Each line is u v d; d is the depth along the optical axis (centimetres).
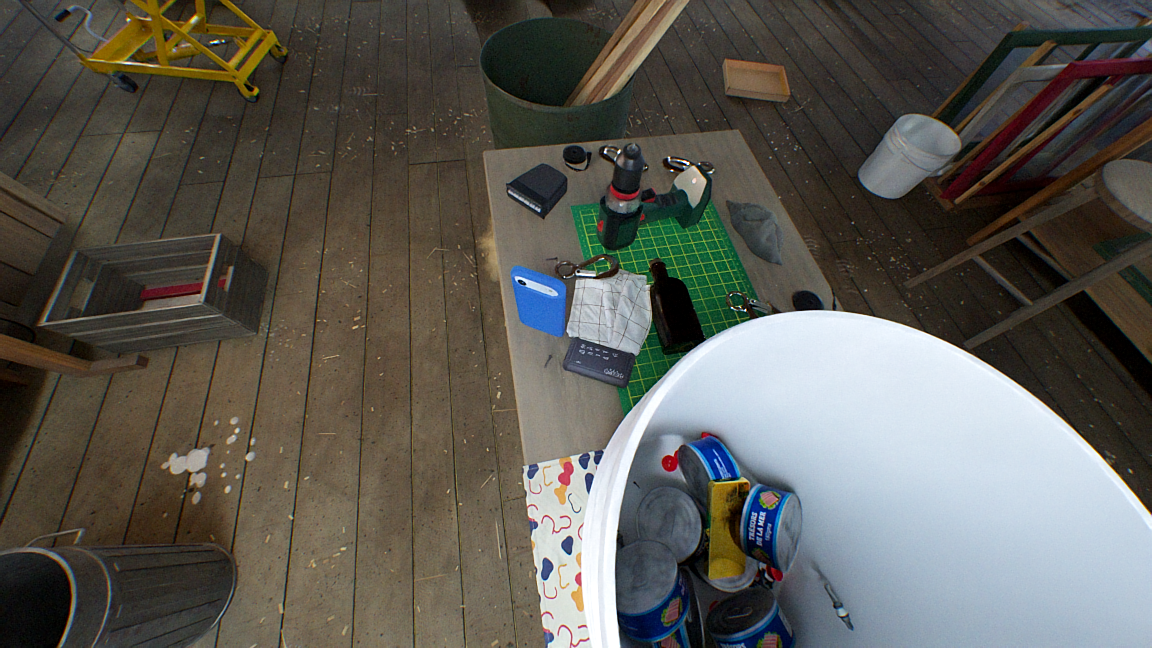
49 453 115.9
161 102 188.7
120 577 77.5
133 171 167.7
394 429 125.8
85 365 123.4
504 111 117.0
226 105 190.9
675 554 42.0
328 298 145.9
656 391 20.6
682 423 47.9
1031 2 308.5
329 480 117.7
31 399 122.4
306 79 203.9
